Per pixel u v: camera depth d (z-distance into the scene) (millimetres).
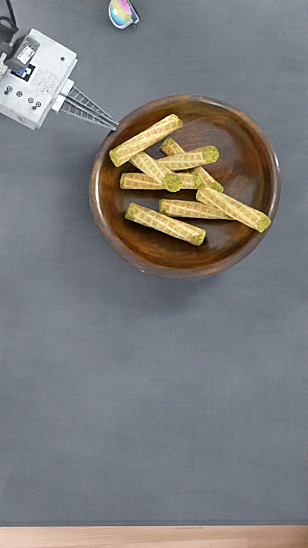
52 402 944
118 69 1113
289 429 930
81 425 933
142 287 995
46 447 924
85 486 908
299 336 970
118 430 931
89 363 960
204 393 946
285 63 1114
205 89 1100
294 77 1106
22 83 905
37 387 950
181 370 956
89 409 940
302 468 913
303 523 891
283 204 1035
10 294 993
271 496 902
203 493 904
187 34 1133
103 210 959
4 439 928
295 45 1125
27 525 893
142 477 911
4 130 1079
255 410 938
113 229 955
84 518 895
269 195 971
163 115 1025
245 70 1110
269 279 997
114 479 911
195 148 1040
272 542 1689
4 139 1074
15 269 1005
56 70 928
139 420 935
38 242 1019
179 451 921
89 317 981
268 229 941
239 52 1121
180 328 975
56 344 969
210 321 978
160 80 1106
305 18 1142
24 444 926
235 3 1152
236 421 933
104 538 1694
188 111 1027
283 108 1088
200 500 901
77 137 1074
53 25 1141
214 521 893
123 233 970
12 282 999
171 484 908
